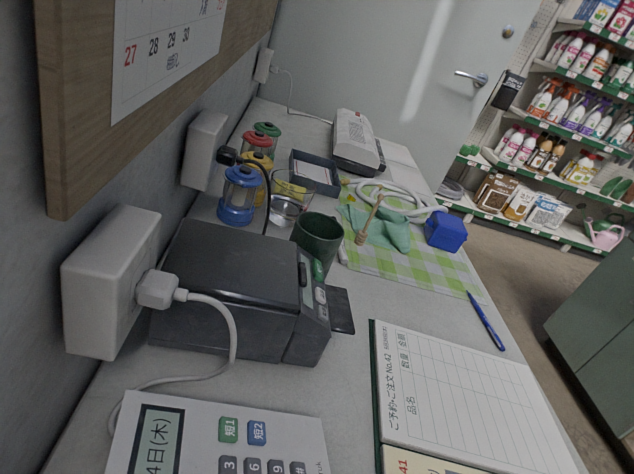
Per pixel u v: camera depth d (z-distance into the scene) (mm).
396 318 589
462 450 422
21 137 176
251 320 400
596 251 3130
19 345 225
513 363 574
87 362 355
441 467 398
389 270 691
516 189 2970
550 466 443
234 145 922
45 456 315
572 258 3100
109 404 353
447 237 803
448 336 595
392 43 1385
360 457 390
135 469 267
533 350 1898
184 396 382
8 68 156
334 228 568
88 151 209
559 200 3102
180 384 391
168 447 289
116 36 204
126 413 293
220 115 529
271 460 319
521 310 2174
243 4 562
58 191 196
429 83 1452
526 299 2297
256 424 336
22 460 273
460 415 461
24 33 160
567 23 2464
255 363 441
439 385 490
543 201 2936
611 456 1495
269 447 332
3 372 216
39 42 158
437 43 1379
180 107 372
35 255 216
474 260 2495
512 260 2689
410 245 793
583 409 1664
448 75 1434
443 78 1440
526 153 2782
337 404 432
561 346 1808
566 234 3163
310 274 469
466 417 462
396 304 618
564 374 1822
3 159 168
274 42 1401
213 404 336
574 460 477
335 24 1361
